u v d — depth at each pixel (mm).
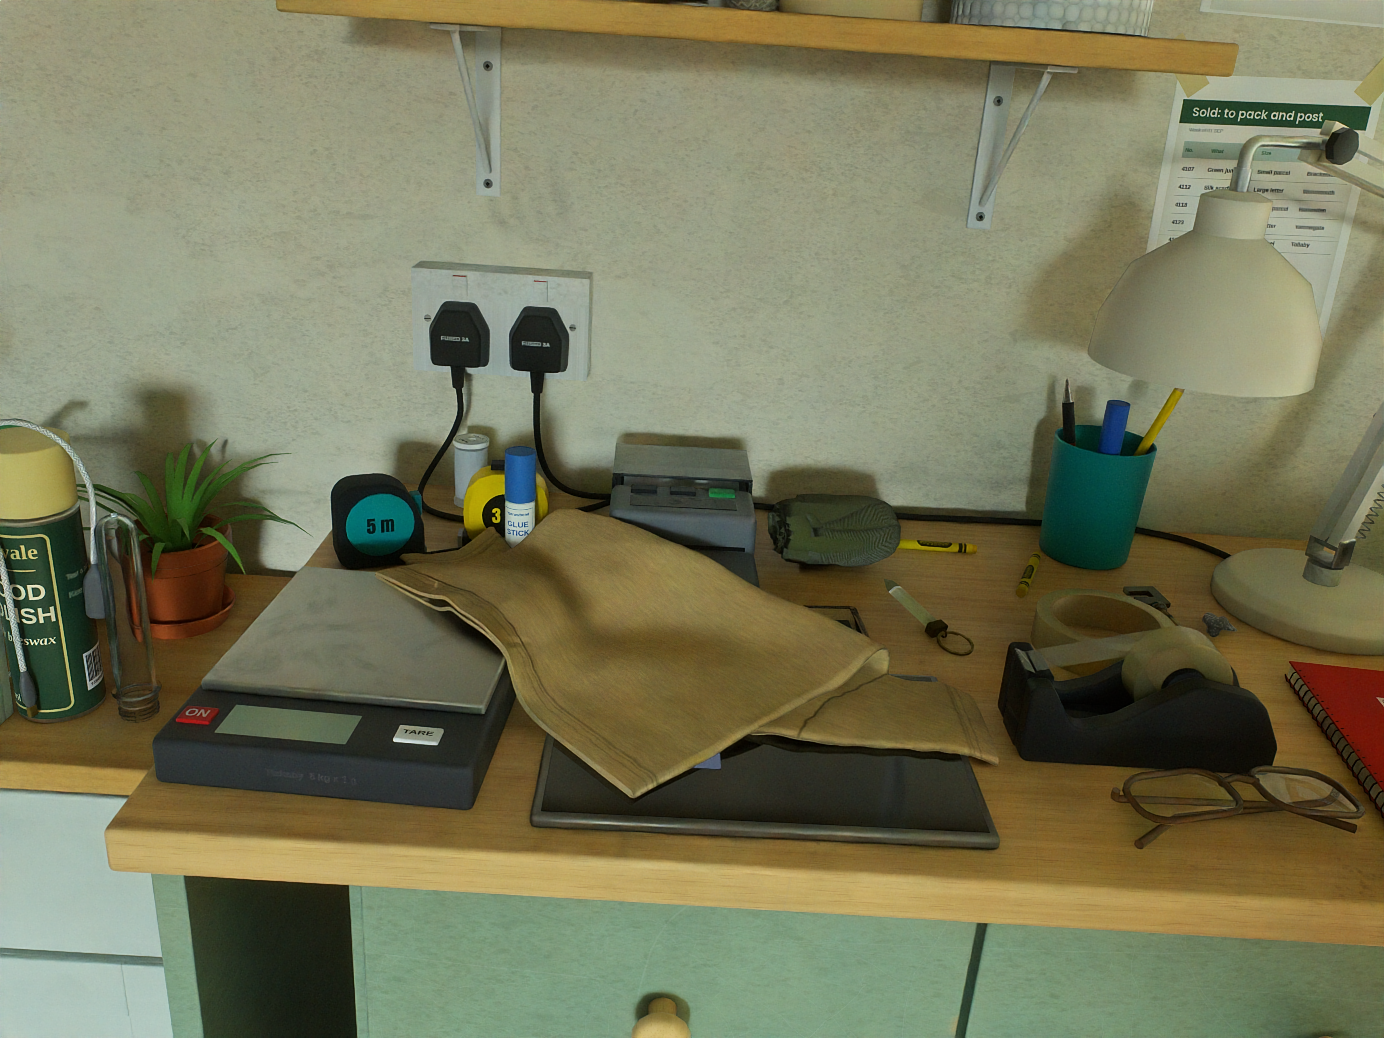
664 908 614
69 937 854
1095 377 1025
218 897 685
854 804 630
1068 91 937
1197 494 1065
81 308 1013
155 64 937
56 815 814
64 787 801
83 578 826
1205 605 913
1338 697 764
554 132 953
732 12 734
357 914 641
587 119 949
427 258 993
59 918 848
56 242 992
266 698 654
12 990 869
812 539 899
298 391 1038
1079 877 599
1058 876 599
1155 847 626
